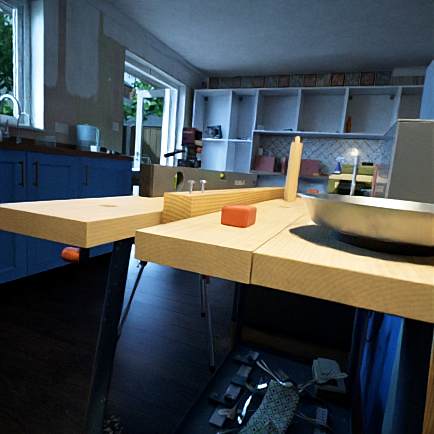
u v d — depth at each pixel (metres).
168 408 1.102
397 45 3.375
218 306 1.971
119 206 0.351
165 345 1.490
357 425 1.096
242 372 0.926
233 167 5.033
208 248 0.208
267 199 0.636
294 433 0.716
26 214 0.272
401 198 0.356
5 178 1.791
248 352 1.044
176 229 0.246
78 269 2.425
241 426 0.718
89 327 1.594
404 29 3.022
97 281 2.215
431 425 0.640
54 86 2.671
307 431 0.737
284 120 4.651
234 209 0.277
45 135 2.655
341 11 2.802
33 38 2.561
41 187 2.010
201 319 1.780
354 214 0.211
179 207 0.328
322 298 0.183
